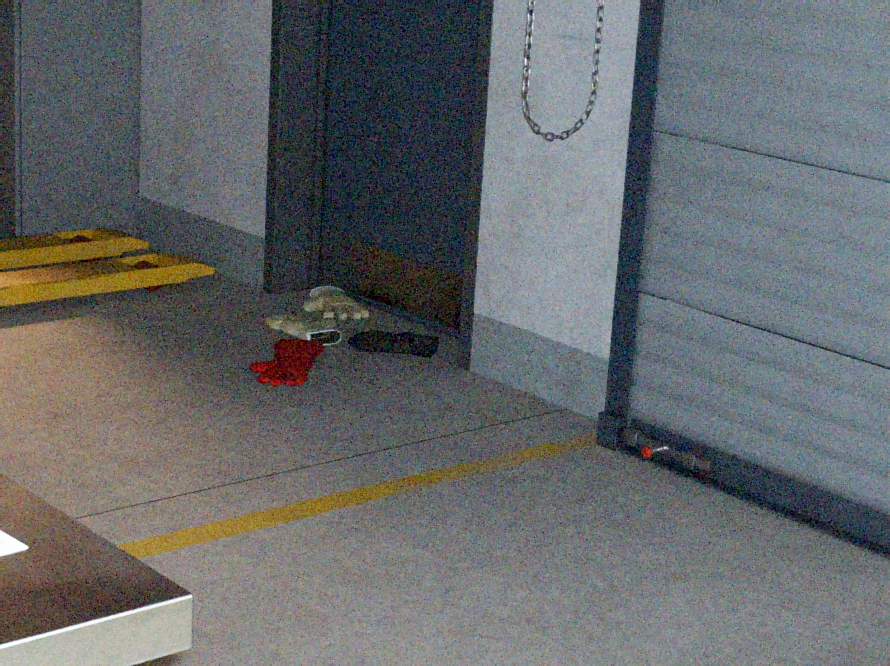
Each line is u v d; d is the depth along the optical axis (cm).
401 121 515.5
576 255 446.0
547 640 324.2
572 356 452.0
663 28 404.8
